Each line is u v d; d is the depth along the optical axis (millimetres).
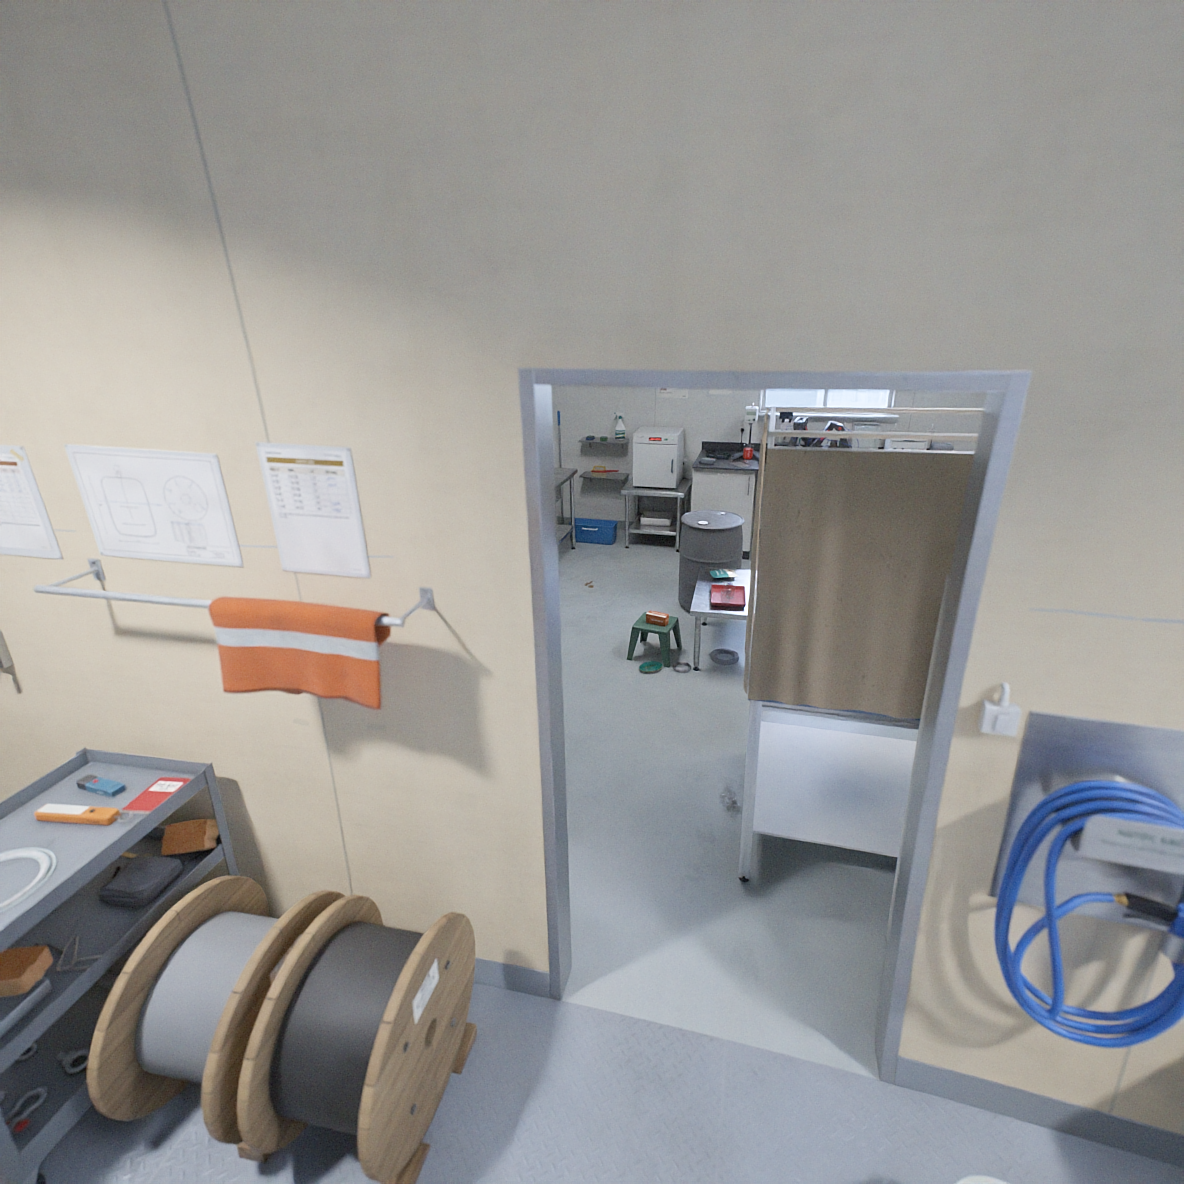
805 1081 2237
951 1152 2085
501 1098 2193
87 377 1961
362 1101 1780
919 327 1457
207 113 1630
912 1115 2164
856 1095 2206
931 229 1393
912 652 2368
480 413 1741
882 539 2259
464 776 2199
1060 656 1641
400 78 1511
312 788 2366
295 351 1794
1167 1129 2056
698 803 3363
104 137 1705
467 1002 2319
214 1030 1990
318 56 1534
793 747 3392
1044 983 1979
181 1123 2173
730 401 6564
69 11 1622
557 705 2098
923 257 1412
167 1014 2025
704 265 1503
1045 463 1499
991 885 1902
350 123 1566
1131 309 1373
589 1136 2101
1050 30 1260
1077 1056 2040
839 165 1388
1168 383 1404
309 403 1839
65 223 1807
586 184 1499
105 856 2012
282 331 1782
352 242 1659
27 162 1771
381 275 1671
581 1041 2340
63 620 2322
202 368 1872
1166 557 1517
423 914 2469
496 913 2387
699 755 3706
